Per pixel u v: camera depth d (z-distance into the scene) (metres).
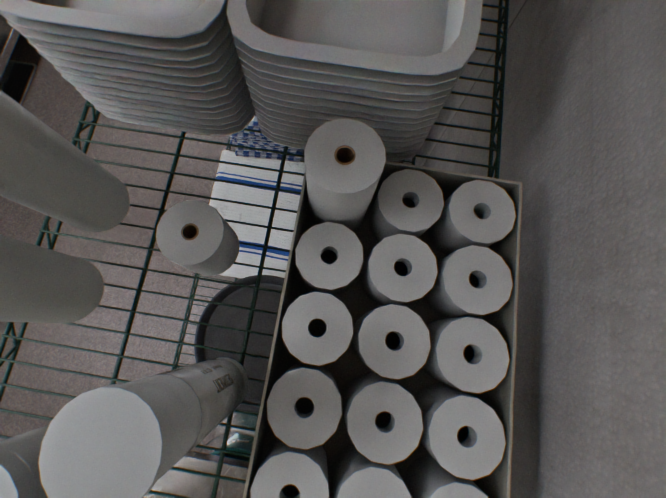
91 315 1.681
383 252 0.389
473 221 0.397
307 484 0.338
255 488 0.337
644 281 0.303
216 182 1.122
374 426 0.349
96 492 0.188
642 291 0.304
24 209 1.798
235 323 0.970
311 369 0.361
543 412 0.406
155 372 1.624
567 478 0.354
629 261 0.322
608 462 0.310
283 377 0.359
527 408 0.436
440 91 0.330
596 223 0.371
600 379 0.333
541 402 0.412
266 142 1.057
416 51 0.352
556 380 0.393
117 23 0.315
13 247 0.319
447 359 0.364
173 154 0.505
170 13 0.361
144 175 1.842
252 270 1.061
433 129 1.193
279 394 0.355
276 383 0.358
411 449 0.345
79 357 1.638
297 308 0.375
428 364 0.400
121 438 0.194
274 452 0.354
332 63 0.308
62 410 0.197
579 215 0.399
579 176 0.410
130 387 0.207
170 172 0.499
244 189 1.120
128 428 0.195
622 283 0.326
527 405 0.437
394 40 0.355
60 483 0.189
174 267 1.734
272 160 1.142
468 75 0.899
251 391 0.931
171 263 1.738
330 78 0.331
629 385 0.301
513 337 0.369
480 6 0.320
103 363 1.632
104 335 1.660
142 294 1.704
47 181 0.334
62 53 0.365
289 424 0.349
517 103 0.598
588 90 0.418
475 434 0.351
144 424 0.195
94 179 0.390
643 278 0.305
